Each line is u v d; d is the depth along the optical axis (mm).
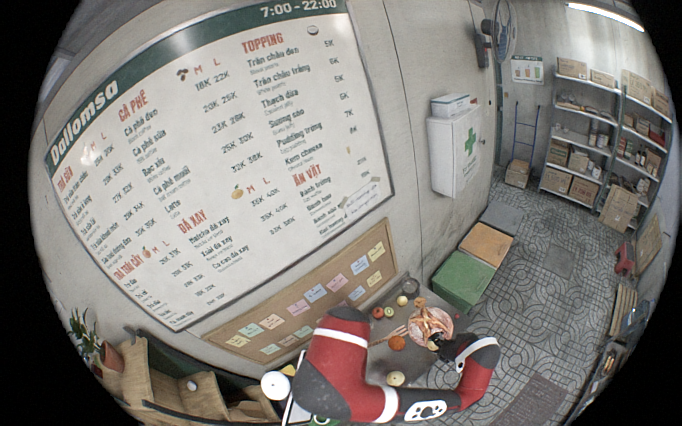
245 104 374
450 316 789
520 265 1463
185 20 224
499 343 955
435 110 737
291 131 457
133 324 234
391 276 952
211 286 418
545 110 1834
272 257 519
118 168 216
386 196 729
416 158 792
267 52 361
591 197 1330
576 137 1437
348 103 525
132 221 256
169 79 251
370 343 774
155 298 302
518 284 1315
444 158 781
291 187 500
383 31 523
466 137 749
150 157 269
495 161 3001
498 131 2700
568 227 1460
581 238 1240
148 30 174
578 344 442
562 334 652
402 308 916
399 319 865
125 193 237
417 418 166
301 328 680
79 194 129
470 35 831
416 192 862
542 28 1236
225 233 420
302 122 466
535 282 1231
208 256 401
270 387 259
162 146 283
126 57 157
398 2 513
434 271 1381
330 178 563
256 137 411
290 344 670
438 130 736
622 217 808
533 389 411
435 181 889
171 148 298
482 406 537
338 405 163
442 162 800
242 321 497
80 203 132
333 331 272
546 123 1904
